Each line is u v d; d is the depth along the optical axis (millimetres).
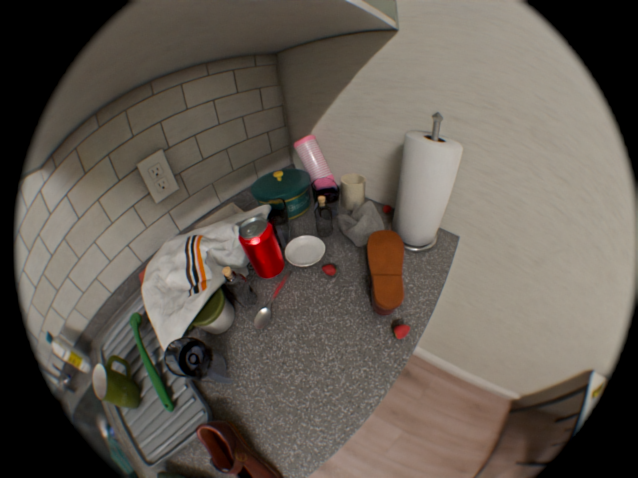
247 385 239
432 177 290
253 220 342
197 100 321
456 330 647
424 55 224
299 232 487
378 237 358
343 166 563
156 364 232
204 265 349
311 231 486
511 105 177
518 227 302
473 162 312
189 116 330
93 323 227
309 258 418
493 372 601
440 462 433
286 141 616
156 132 282
